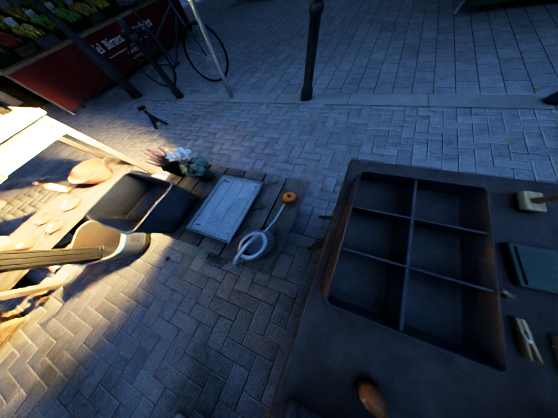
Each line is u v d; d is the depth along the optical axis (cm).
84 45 193.7
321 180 123.3
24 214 167.8
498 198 31.4
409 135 129.4
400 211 31.9
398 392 21.9
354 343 25.0
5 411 87.2
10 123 76.1
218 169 80.7
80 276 119.7
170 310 97.2
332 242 32.9
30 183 195.1
